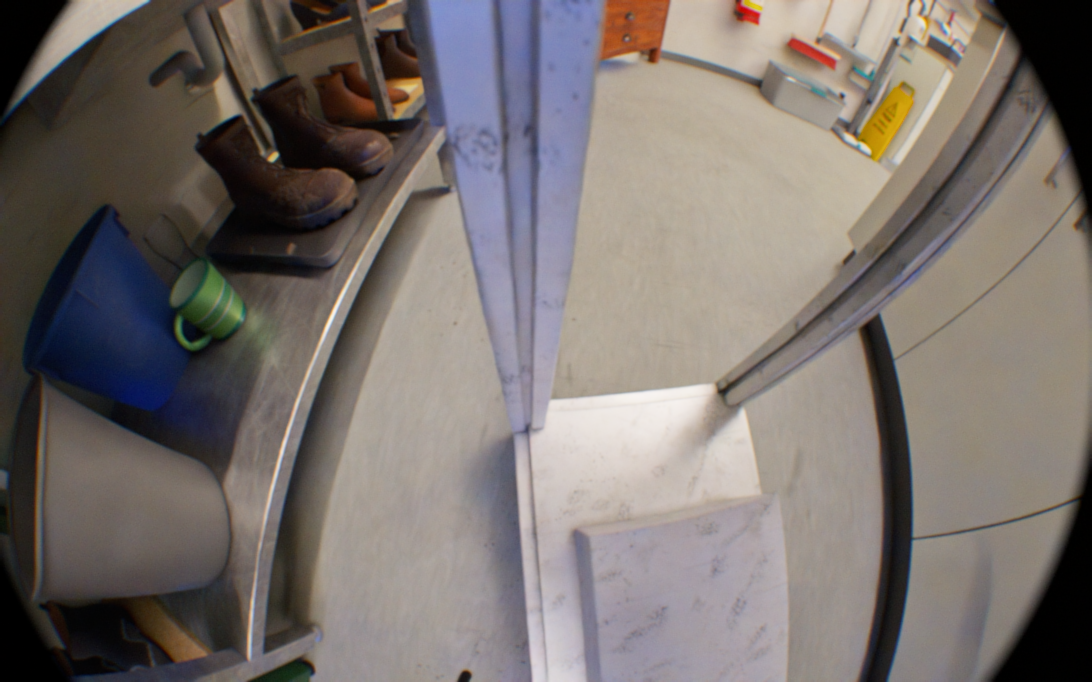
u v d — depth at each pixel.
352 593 0.409
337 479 0.498
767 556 0.231
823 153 1.075
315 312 0.415
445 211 0.778
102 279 0.189
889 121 0.967
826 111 1.136
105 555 0.087
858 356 0.595
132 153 0.286
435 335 0.623
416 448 0.528
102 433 0.138
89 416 0.130
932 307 0.364
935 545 0.235
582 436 0.392
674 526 0.254
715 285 0.679
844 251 0.760
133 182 0.315
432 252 0.717
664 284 0.677
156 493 0.179
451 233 0.742
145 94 0.252
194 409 0.342
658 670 0.190
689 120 1.050
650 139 0.953
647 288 0.672
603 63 1.333
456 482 0.505
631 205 0.789
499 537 0.466
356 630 0.377
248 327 0.405
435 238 0.736
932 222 0.104
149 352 0.290
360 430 0.539
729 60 1.334
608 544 0.250
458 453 0.526
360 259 0.456
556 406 0.421
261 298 0.429
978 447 0.206
